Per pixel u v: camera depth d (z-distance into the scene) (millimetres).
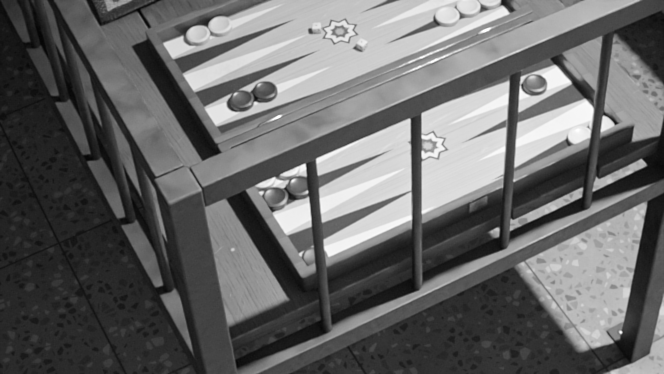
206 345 1453
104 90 1364
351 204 1633
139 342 2074
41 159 2306
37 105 2383
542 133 1687
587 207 1660
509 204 1570
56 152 2314
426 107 1360
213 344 1458
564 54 1737
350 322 1580
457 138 1688
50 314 2112
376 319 1584
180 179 1288
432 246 1601
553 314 2071
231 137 1677
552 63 1758
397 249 1596
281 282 1579
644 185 1682
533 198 1637
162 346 2068
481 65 1360
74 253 2182
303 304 1559
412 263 1567
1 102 2392
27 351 2071
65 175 2282
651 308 1913
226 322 1442
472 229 1615
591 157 1590
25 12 1810
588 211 1661
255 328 1542
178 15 1855
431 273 1616
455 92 1366
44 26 1693
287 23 1823
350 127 1325
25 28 1887
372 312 1587
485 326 2064
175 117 1741
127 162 1699
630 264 2120
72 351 2068
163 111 1748
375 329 1598
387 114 1338
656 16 2450
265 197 1635
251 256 1603
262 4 1848
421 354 2040
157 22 1848
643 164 2241
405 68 1734
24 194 2261
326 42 1798
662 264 1836
